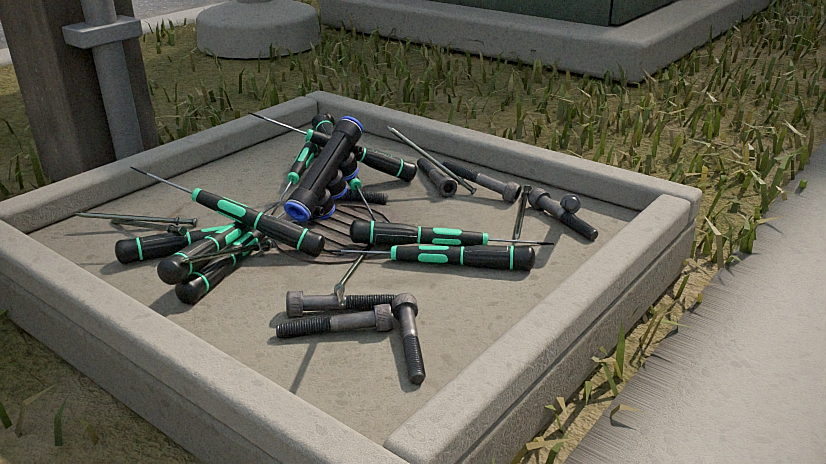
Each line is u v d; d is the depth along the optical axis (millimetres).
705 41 1189
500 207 592
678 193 557
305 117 755
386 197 594
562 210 562
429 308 468
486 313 462
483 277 499
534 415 414
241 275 505
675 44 1081
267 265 516
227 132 683
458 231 529
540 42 1077
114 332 417
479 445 367
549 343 401
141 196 617
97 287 449
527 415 405
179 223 565
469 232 531
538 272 504
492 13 1155
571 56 1055
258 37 1152
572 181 607
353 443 332
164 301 478
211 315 463
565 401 451
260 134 714
